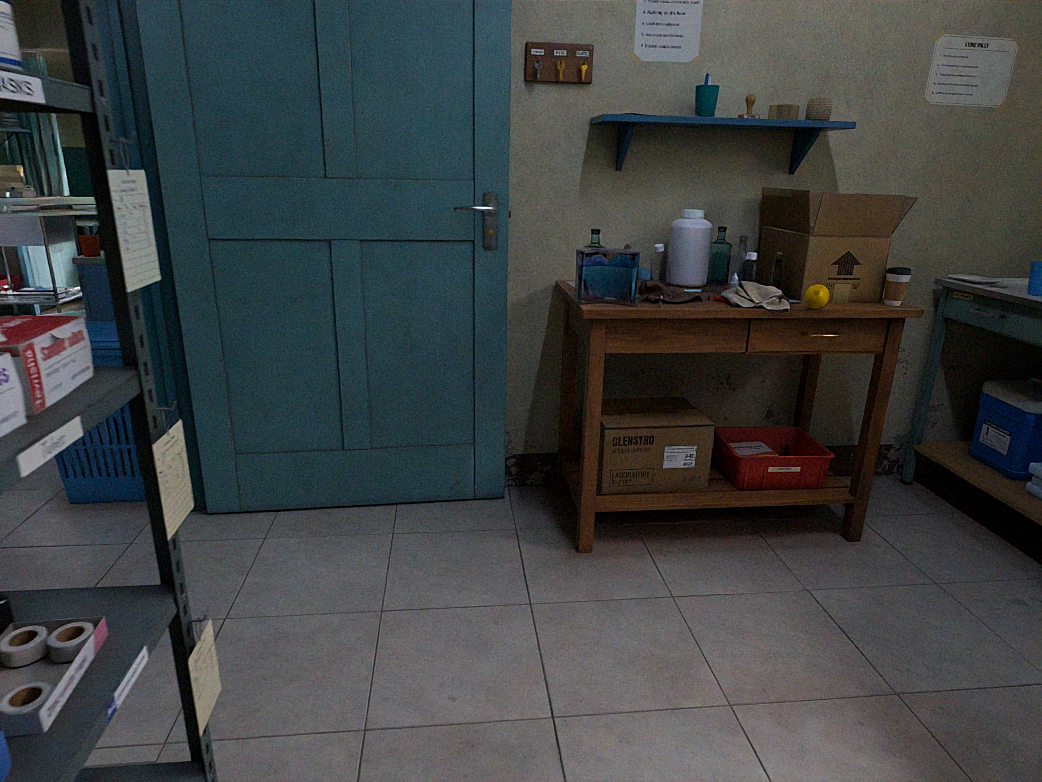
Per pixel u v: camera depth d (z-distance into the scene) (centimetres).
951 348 254.3
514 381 239.5
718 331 191.7
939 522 232.7
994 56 221.7
